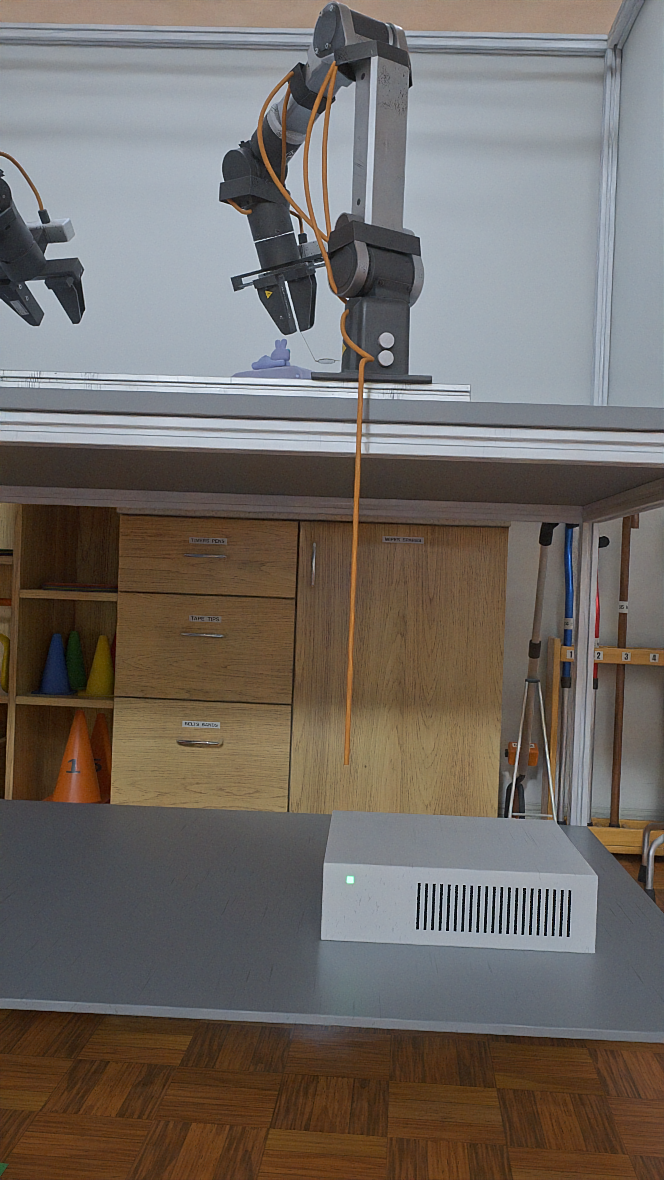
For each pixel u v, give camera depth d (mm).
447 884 1398
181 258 2209
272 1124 1367
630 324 1982
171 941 1379
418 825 1641
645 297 1877
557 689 2772
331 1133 1350
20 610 2566
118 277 2214
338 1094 1453
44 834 1909
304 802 2415
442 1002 1212
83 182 2215
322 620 2409
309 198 1148
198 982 1243
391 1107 1423
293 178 2199
